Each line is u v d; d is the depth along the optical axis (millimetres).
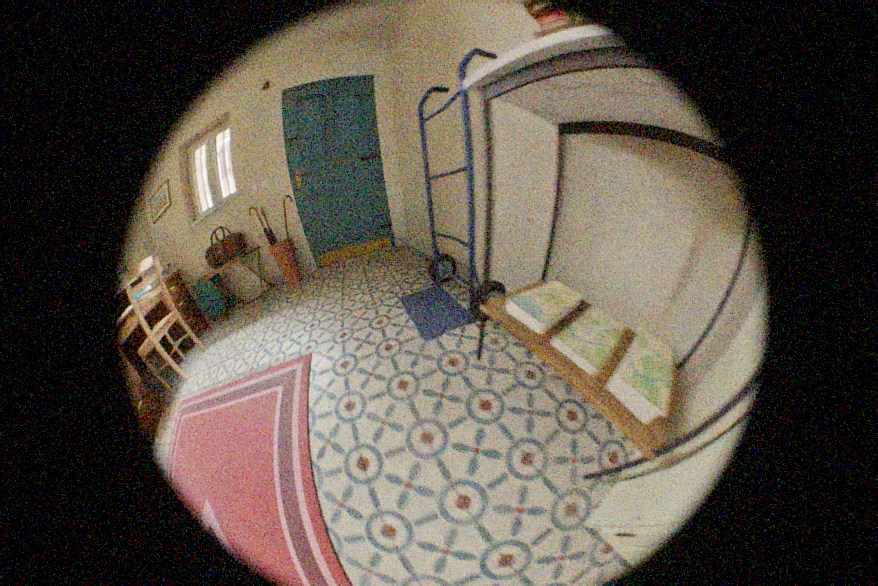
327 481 286
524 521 201
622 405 192
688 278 168
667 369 170
